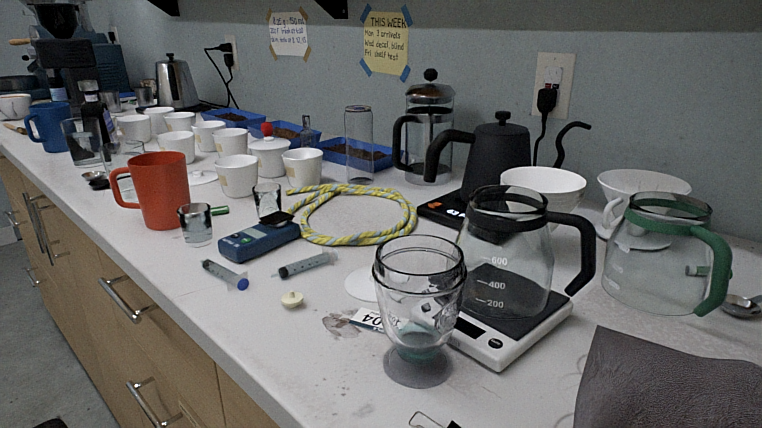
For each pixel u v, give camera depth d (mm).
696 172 775
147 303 816
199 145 1248
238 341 538
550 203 626
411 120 949
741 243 737
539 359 503
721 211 767
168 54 1667
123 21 2335
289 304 583
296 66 1453
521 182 716
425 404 449
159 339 825
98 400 1679
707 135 751
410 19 1094
